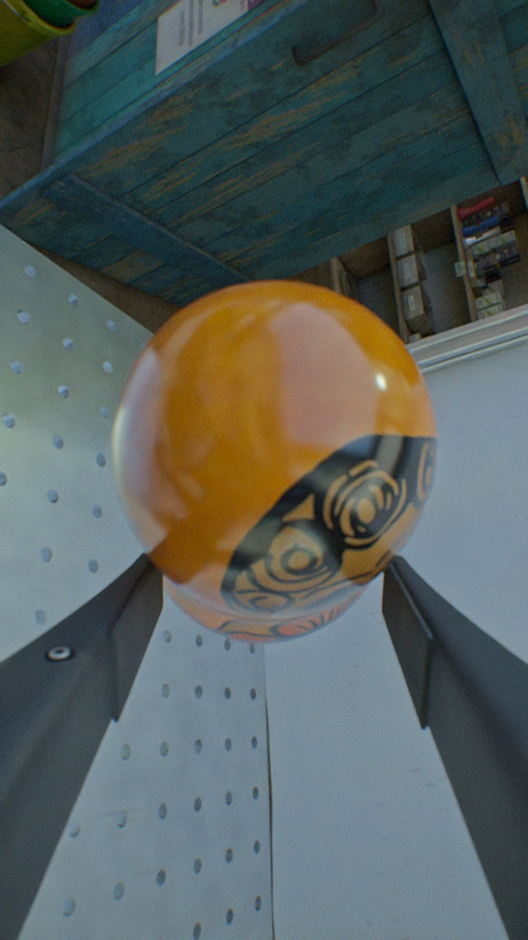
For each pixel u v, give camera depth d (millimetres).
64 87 1901
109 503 580
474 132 1518
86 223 1599
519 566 625
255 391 91
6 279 534
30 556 491
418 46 1219
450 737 93
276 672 729
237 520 92
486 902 553
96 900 471
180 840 559
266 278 2093
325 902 625
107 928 473
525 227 3244
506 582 626
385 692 657
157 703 574
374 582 703
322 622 155
